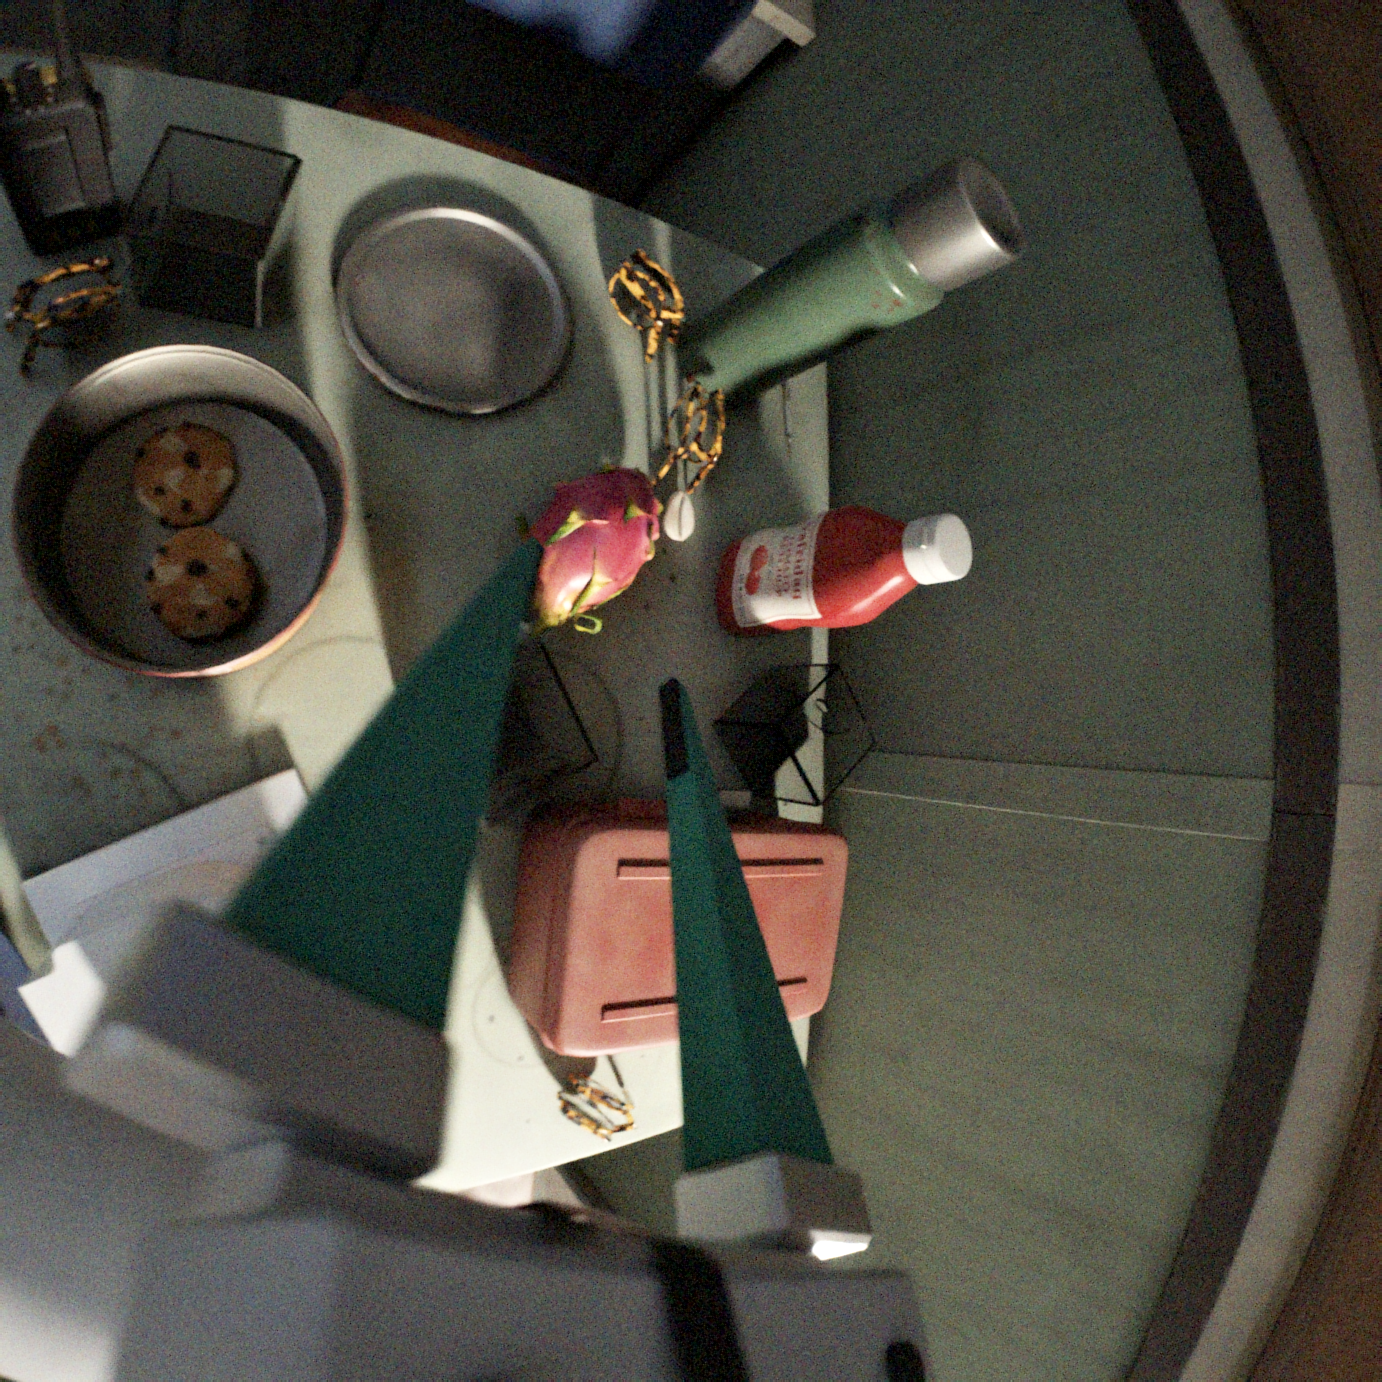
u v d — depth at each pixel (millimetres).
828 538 422
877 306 365
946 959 487
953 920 485
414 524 392
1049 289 419
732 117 775
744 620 495
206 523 318
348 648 371
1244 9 239
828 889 476
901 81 522
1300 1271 219
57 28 137
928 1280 450
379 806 58
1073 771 410
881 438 565
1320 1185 236
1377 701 255
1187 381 341
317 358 353
